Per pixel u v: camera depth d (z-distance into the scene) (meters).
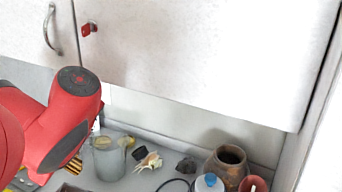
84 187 1.067
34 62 0.739
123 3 0.569
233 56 0.537
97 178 1.100
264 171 1.110
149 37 0.583
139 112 1.218
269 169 1.099
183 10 0.531
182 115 1.142
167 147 1.240
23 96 0.515
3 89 0.501
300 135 0.560
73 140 0.511
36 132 0.484
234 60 0.540
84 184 1.077
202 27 0.532
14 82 1.123
